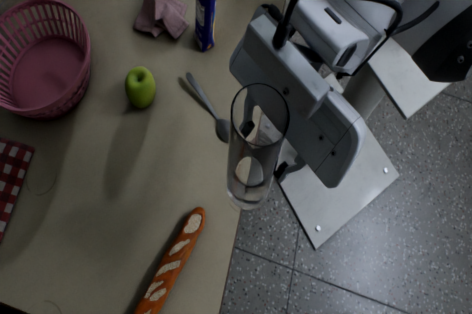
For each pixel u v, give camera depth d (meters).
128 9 0.844
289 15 0.292
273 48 0.311
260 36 0.315
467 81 1.750
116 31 0.821
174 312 0.627
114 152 0.721
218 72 0.800
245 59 0.454
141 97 0.715
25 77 0.763
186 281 0.646
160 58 0.803
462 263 1.445
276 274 1.389
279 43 0.312
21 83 0.758
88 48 0.707
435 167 1.583
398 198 1.524
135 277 0.643
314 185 1.509
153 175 0.710
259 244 1.425
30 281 0.631
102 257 0.652
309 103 0.302
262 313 1.339
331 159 0.412
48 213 0.673
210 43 0.801
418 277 1.417
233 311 1.335
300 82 0.301
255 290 1.365
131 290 0.635
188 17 0.846
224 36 0.834
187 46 0.818
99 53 0.799
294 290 1.373
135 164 0.715
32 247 0.650
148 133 0.740
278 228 1.451
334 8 0.362
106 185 0.697
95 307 0.623
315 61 0.360
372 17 0.355
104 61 0.792
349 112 0.400
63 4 0.741
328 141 0.411
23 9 0.746
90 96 0.761
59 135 0.727
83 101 0.756
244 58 0.454
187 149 0.733
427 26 0.385
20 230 0.659
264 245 1.424
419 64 0.416
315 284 1.385
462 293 1.405
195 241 0.657
